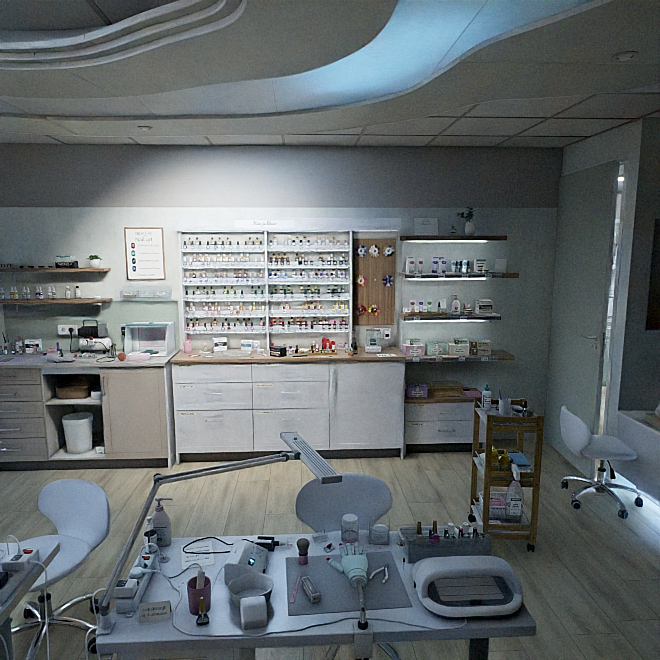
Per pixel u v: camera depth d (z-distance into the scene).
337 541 1.912
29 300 4.476
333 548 1.859
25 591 1.673
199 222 4.492
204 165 4.539
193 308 4.634
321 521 2.550
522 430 3.055
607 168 3.879
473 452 3.458
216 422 4.438
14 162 4.456
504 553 3.181
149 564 1.705
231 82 2.299
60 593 2.825
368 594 1.617
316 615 1.529
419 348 4.668
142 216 4.582
